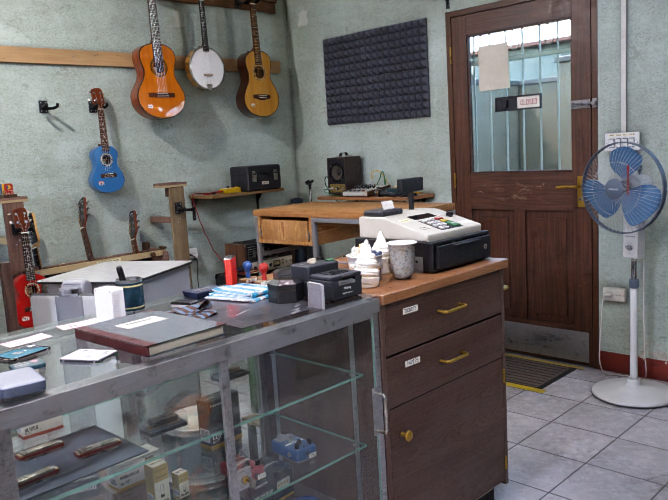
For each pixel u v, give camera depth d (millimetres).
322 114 5131
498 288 2391
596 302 3868
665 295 3602
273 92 4936
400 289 2001
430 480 2175
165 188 4371
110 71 4281
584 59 3719
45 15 3982
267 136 5189
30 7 3920
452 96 4326
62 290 2487
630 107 3587
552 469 2779
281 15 5215
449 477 2248
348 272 1930
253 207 5135
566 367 3962
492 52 4112
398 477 2059
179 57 4595
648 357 3710
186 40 4648
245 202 5080
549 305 4080
